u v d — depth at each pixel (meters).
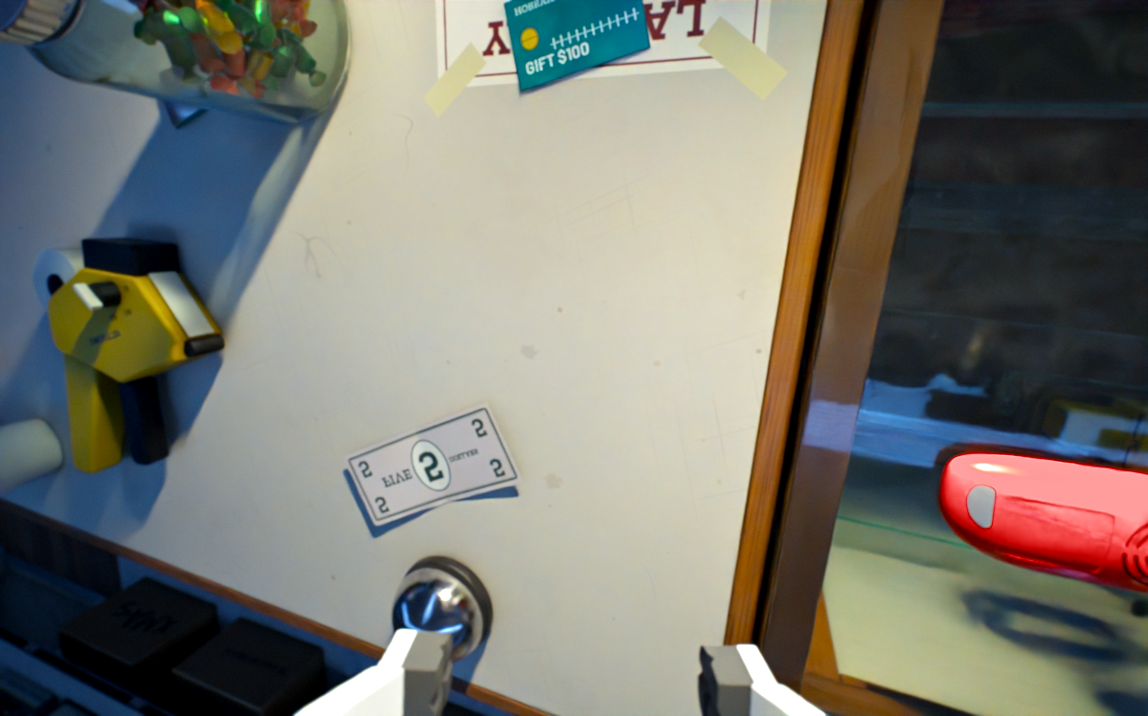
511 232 0.355
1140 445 0.517
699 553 0.355
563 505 0.384
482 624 0.410
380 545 0.454
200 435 0.505
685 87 0.301
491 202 0.355
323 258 0.413
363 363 0.420
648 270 0.329
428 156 0.364
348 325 0.418
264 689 1.583
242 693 1.567
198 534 0.537
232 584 0.535
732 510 0.341
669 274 0.325
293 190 0.410
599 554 0.382
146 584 1.968
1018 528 0.243
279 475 0.479
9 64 0.492
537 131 0.335
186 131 0.435
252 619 1.841
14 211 0.534
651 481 0.356
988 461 0.250
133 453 0.494
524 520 0.398
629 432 0.355
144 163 0.458
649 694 0.391
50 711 1.565
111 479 0.570
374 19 0.358
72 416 0.509
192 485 0.525
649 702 0.392
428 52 0.349
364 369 0.421
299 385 0.449
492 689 0.443
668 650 0.378
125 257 0.431
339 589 0.482
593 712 0.412
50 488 0.615
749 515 0.338
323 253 0.412
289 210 0.415
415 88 0.358
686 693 0.380
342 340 0.423
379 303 0.403
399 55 0.357
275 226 0.423
